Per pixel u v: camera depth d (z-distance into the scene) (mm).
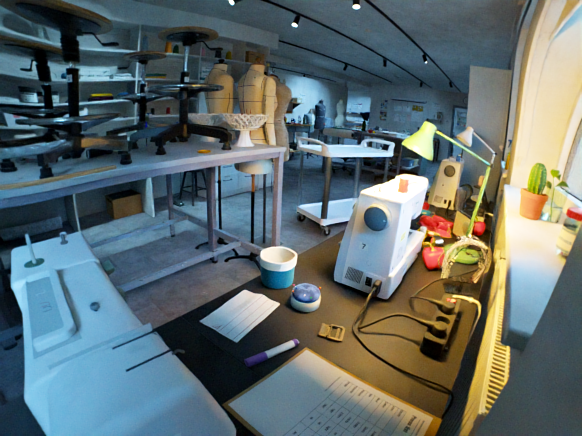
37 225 2490
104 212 3303
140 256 2383
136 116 3389
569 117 935
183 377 191
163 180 4006
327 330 665
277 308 737
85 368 177
